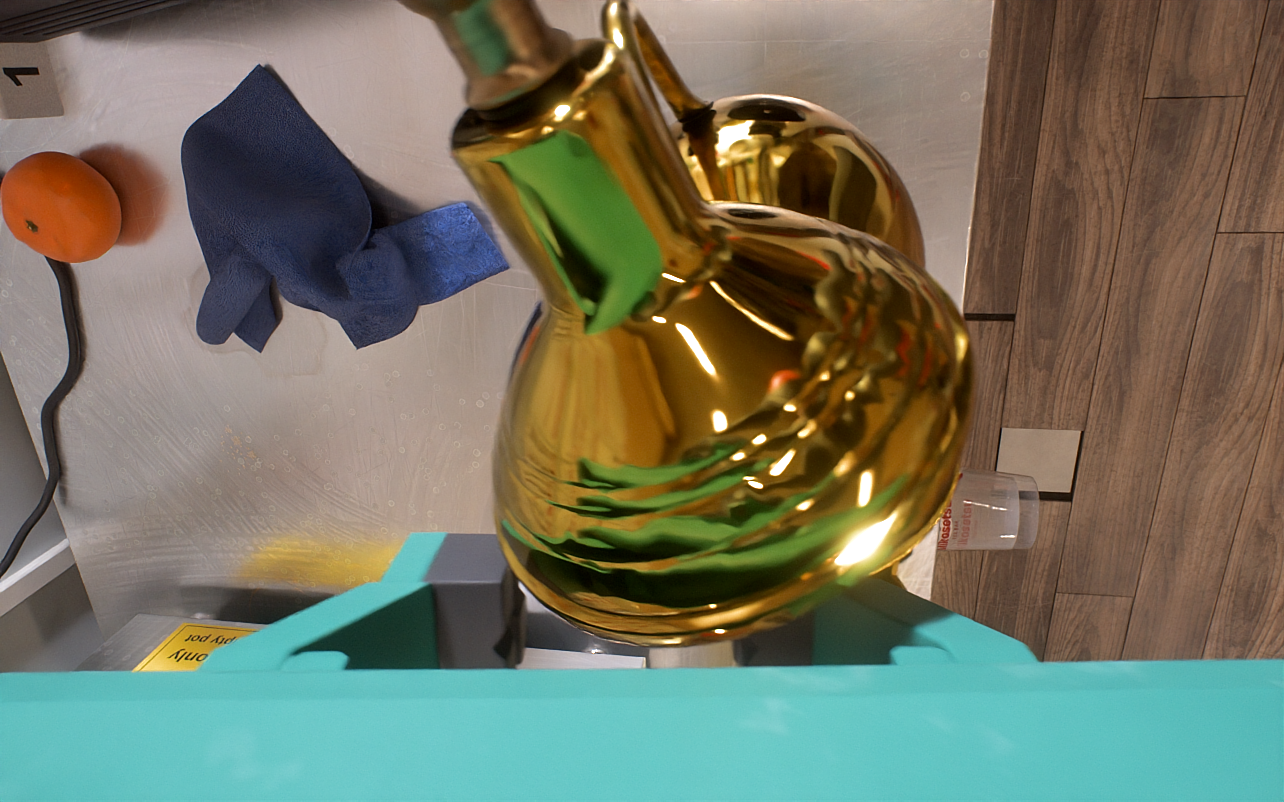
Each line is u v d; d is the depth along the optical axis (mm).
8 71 517
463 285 532
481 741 56
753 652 102
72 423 644
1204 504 1356
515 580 110
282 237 487
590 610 89
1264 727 58
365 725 58
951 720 58
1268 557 1374
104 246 551
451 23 68
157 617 673
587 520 85
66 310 597
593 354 83
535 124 70
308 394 599
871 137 473
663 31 469
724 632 82
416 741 56
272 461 627
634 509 82
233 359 598
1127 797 51
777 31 460
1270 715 59
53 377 630
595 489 84
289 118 521
